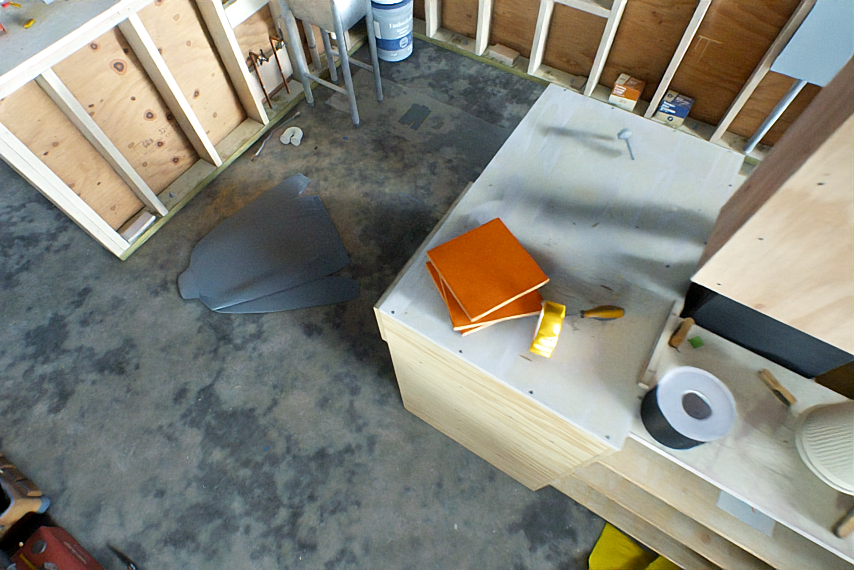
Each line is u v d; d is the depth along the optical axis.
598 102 1.329
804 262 0.763
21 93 1.741
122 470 1.828
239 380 1.996
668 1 2.276
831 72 2.009
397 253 2.292
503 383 0.952
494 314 0.984
